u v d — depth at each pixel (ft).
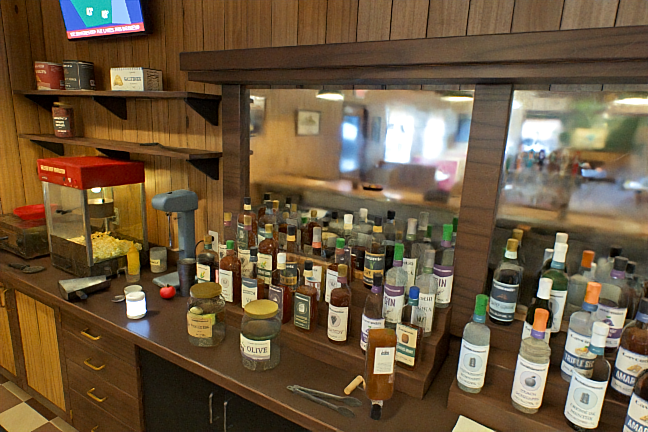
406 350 4.441
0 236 8.179
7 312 7.751
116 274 7.385
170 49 7.040
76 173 6.517
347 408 4.072
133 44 7.507
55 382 7.263
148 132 7.730
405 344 4.436
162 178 7.757
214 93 6.703
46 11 8.736
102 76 8.144
